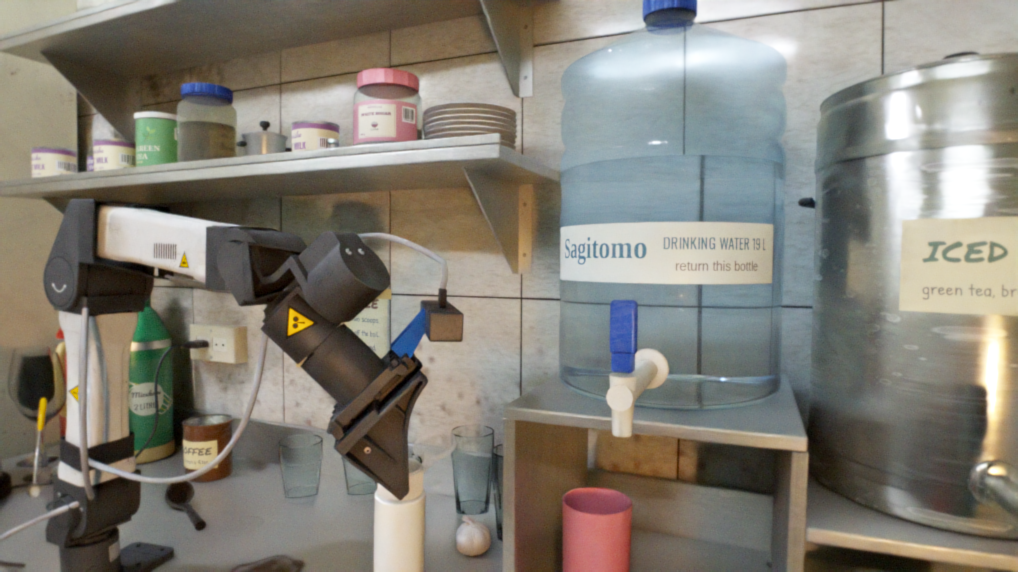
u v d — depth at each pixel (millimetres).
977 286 474
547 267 933
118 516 679
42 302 1252
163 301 1279
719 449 843
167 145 1021
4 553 773
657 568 764
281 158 826
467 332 992
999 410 470
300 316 522
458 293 995
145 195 1106
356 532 862
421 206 1016
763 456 820
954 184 481
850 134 555
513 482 618
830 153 583
